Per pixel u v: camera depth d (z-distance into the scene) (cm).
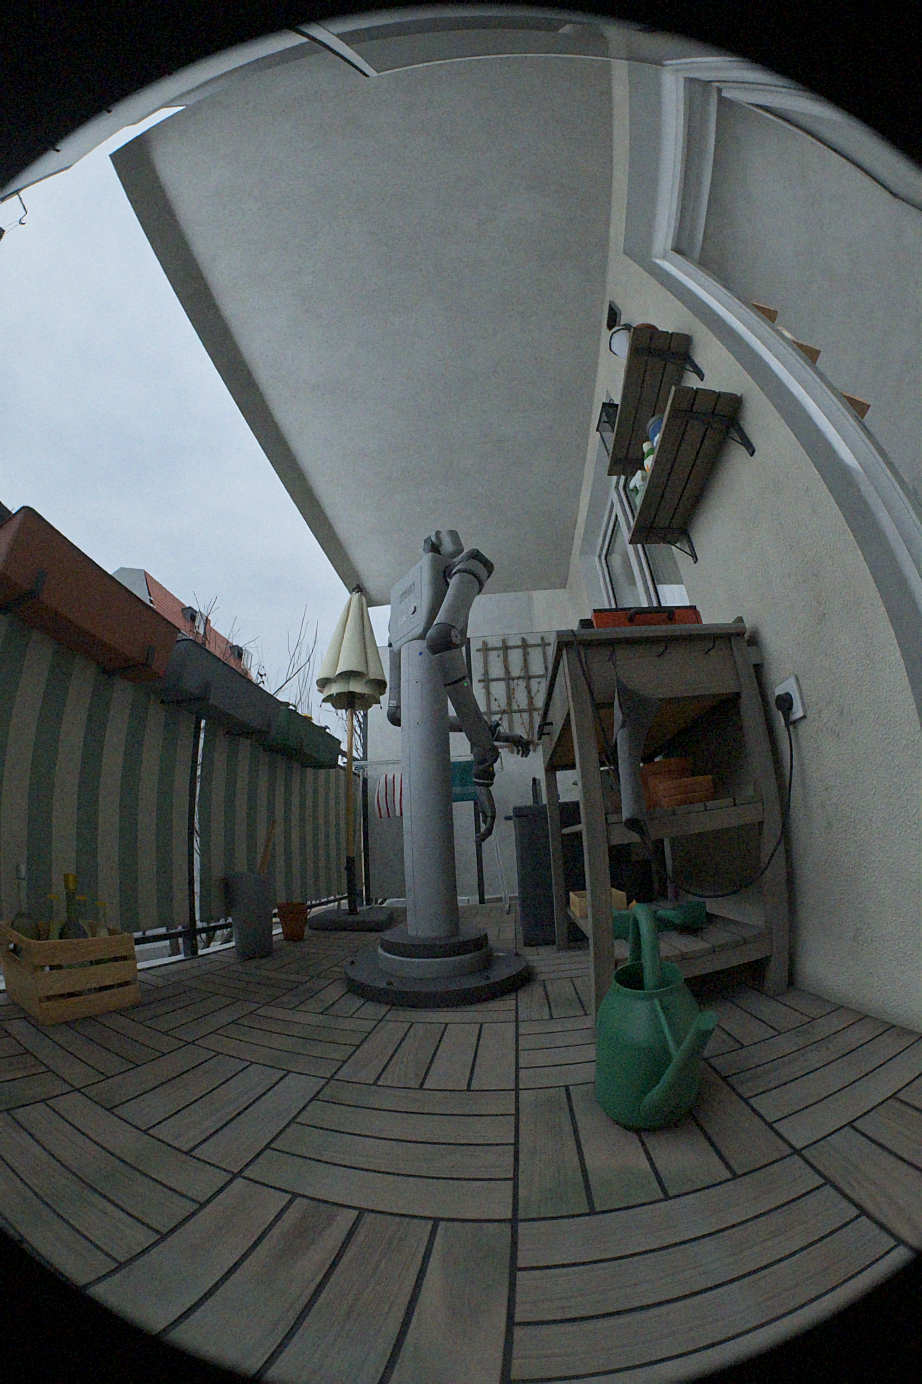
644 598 190.4
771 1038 46.9
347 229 87.8
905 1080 19.0
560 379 167.0
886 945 40.0
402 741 132.8
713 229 77.3
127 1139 21.1
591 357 153.6
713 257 90.9
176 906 108.4
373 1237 18.0
